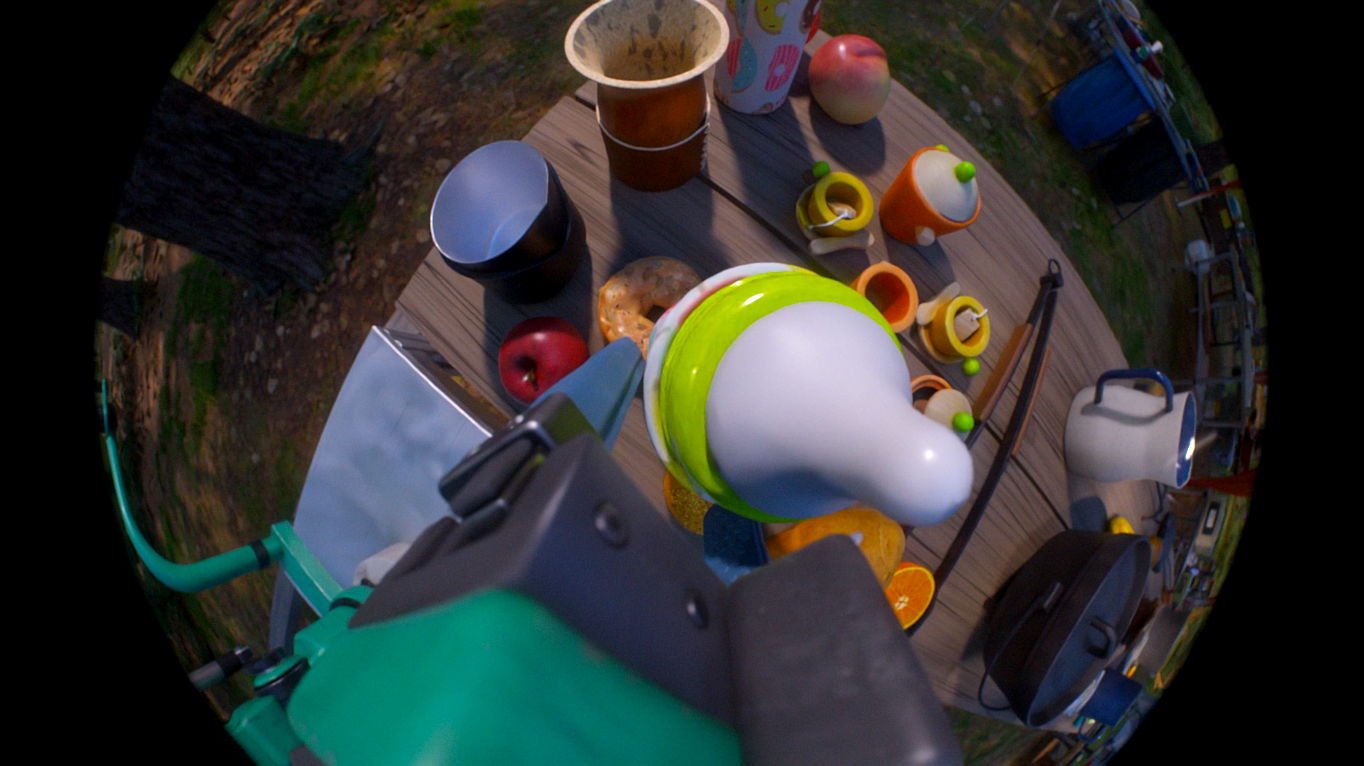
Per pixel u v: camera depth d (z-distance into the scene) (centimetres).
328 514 30.0
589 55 17.4
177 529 90.4
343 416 30.7
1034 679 14.2
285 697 7.9
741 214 28.7
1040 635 16.3
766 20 18.4
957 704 25.9
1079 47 128.4
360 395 30.9
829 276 29.3
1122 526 24.3
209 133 35.0
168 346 97.7
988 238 29.1
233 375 101.8
